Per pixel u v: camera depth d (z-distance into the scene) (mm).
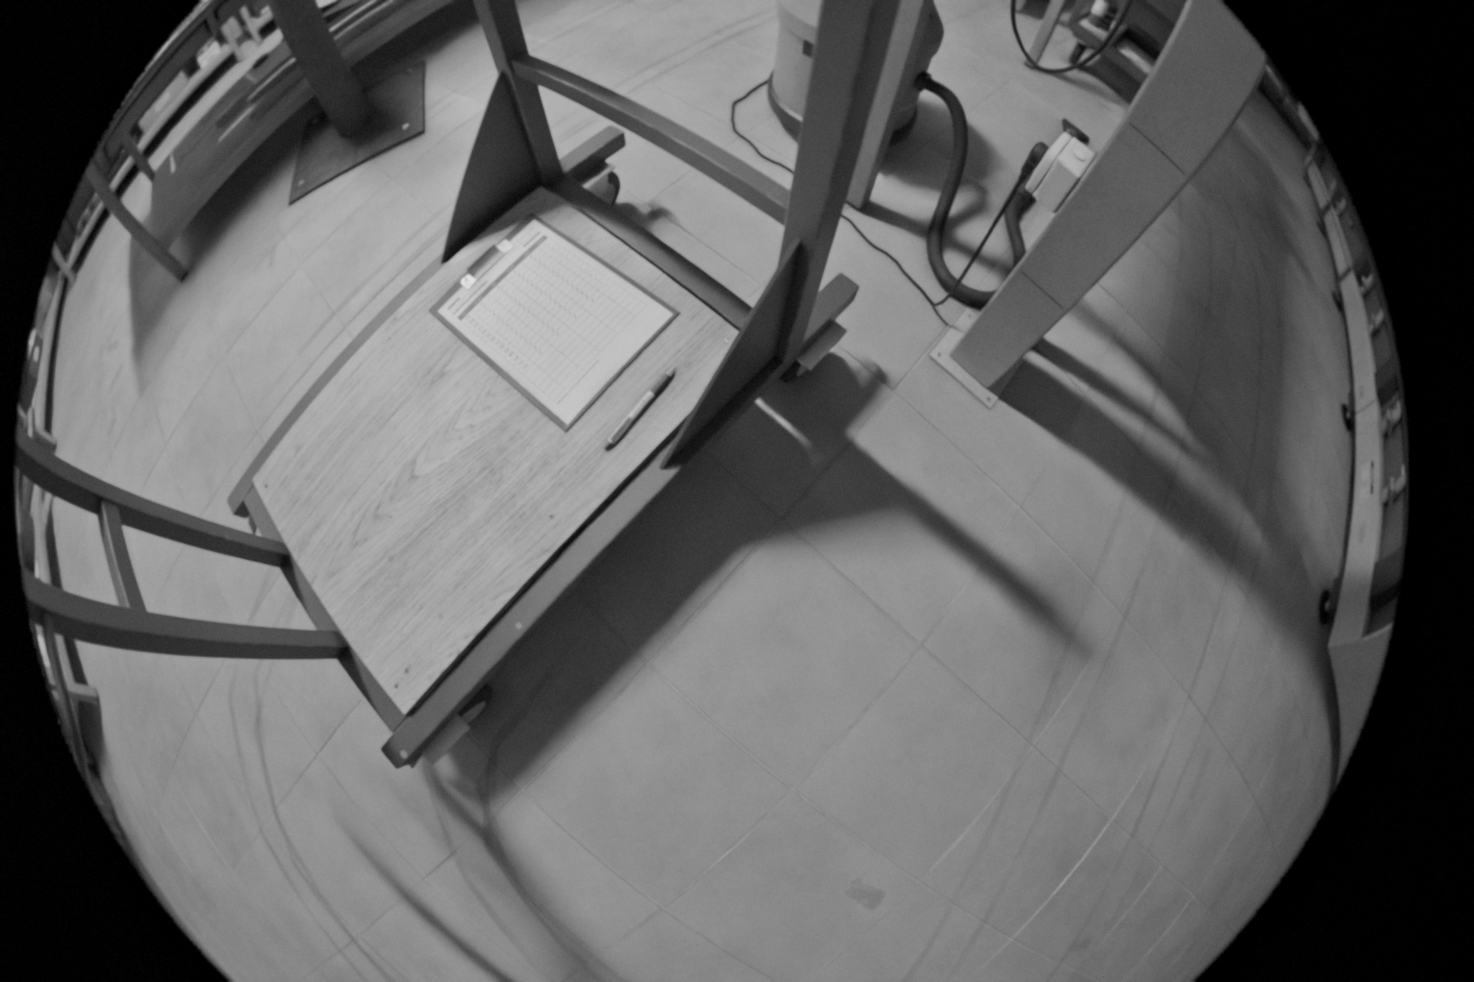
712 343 761
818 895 746
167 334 1032
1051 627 858
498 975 683
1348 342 1097
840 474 927
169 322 1043
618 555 893
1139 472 930
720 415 748
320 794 766
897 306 1009
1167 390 978
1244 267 1108
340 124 1107
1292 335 1055
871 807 788
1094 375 983
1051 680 833
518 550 690
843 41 290
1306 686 770
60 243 875
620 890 749
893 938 715
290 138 1211
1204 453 942
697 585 882
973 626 861
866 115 369
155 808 676
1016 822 767
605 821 783
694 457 741
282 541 699
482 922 718
